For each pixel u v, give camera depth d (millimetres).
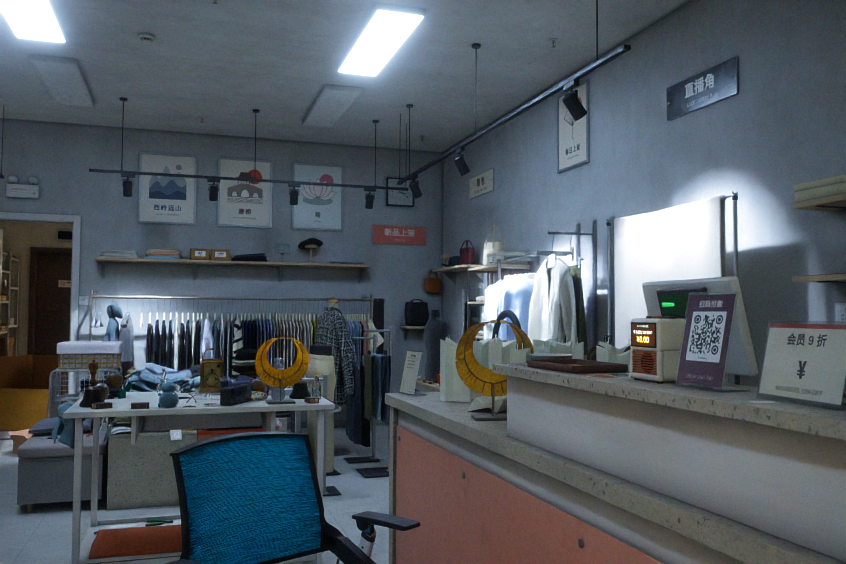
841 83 3325
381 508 4603
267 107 6643
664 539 1203
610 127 5124
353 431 6122
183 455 1744
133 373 4800
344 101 6302
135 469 4578
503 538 1769
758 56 3811
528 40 4984
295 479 1949
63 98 6265
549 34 4875
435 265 8351
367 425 5916
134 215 7400
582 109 3784
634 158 4844
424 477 2345
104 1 4402
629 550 1276
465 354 2073
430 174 8377
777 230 3666
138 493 4578
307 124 7075
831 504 892
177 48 5176
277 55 5304
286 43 5067
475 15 4574
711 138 4139
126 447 4568
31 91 6206
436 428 2279
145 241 7421
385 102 6463
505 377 2082
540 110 6140
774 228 3685
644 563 1234
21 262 10746
